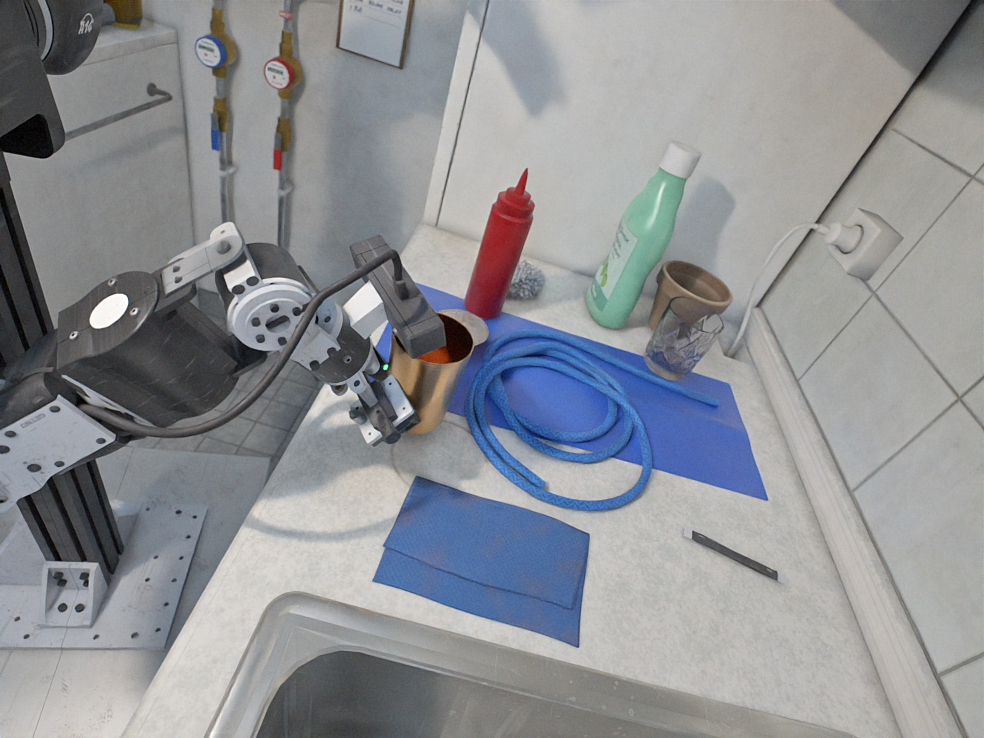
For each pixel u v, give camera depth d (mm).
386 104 1369
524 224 651
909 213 647
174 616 735
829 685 468
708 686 437
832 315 733
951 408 516
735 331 926
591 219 865
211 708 336
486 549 471
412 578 435
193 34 1323
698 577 517
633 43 707
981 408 487
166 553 789
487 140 810
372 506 477
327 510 462
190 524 831
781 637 491
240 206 1603
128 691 662
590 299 833
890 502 553
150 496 856
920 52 669
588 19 697
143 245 1451
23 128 434
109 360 315
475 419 579
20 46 366
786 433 725
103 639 687
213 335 366
